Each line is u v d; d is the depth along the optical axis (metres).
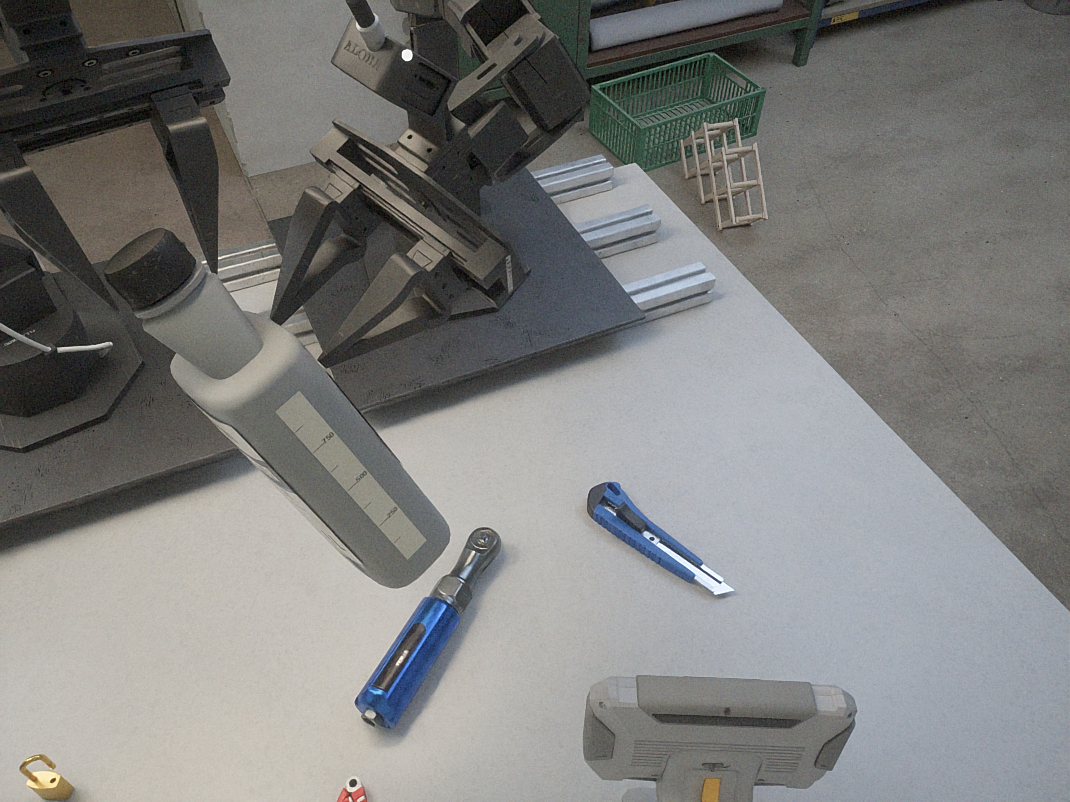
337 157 0.518
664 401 1.048
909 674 0.823
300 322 1.075
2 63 3.288
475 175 0.508
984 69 3.356
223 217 2.689
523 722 0.787
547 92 0.517
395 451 0.992
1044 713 0.801
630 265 1.218
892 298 2.477
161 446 0.934
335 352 0.487
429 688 0.807
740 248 2.621
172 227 2.652
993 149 2.990
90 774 0.755
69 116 0.434
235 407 0.436
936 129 3.072
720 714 0.530
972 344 2.356
